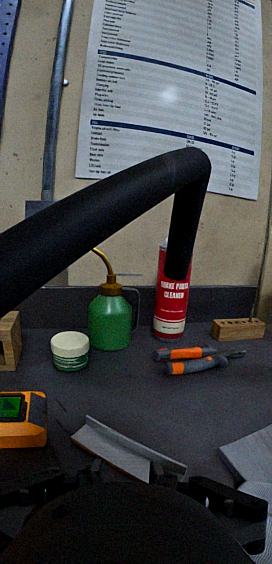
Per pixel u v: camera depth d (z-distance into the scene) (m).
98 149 0.473
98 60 0.415
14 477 0.191
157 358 0.402
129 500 0.052
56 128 0.429
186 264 0.051
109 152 0.480
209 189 0.556
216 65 0.472
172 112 0.485
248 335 0.526
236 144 0.541
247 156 0.556
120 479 0.208
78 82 0.423
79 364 0.379
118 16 0.389
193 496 0.121
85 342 0.387
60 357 0.369
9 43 0.344
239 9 0.433
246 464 0.213
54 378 0.357
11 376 0.345
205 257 0.604
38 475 0.115
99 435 0.253
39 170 0.458
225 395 0.343
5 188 0.449
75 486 0.123
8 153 0.431
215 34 0.446
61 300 0.509
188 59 0.454
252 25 0.454
